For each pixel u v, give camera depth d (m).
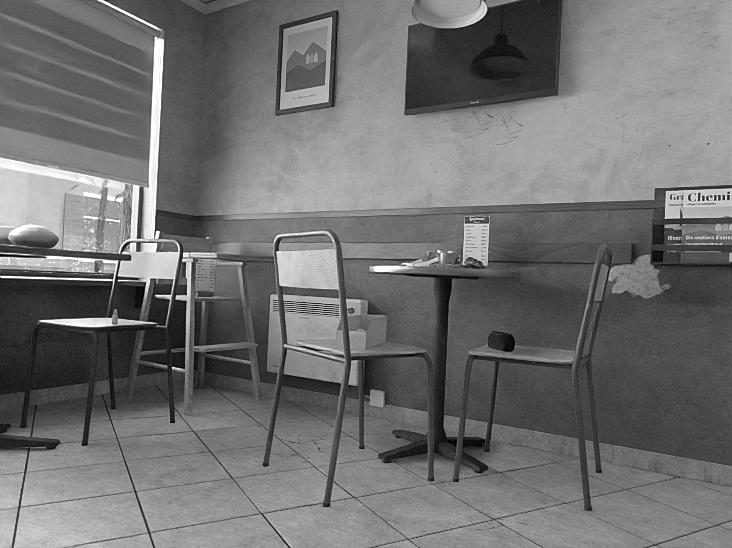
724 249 1.945
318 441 2.306
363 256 2.811
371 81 2.842
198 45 3.476
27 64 2.632
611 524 1.617
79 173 2.858
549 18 2.301
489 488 1.856
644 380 2.137
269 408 2.849
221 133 3.402
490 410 2.262
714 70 2.052
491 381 2.455
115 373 3.056
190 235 3.471
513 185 2.435
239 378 3.247
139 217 3.291
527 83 2.340
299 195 3.064
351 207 2.880
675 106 2.115
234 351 3.280
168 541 1.385
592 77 2.277
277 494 1.719
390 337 2.730
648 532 1.569
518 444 2.379
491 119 2.498
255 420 2.607
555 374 2.312
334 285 1.688
